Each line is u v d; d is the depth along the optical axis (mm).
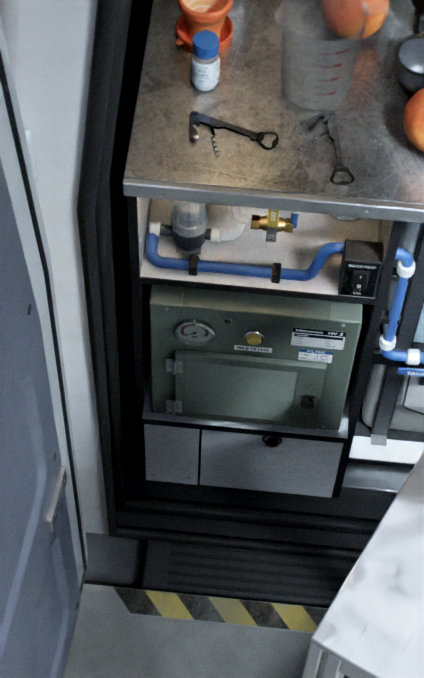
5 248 1460
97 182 1745
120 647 2517
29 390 1729
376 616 1544
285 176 1894
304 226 2188
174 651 2516
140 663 2502
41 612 2127
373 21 1978
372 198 1877
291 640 2534
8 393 1587
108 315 2087
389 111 1964
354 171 1902
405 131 1895
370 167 1907
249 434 2483
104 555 2647
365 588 1561
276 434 2432
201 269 2119
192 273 2122
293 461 2554
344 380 2285
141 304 2200
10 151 1467
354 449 2608
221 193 1876
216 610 2560
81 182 1740
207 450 2550
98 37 1520
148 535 2632
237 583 2596
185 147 1917
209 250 2157
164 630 2537
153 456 2593
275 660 2513
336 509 2682
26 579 1894
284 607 2567
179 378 2306
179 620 2549
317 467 2565
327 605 2582
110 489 2469
